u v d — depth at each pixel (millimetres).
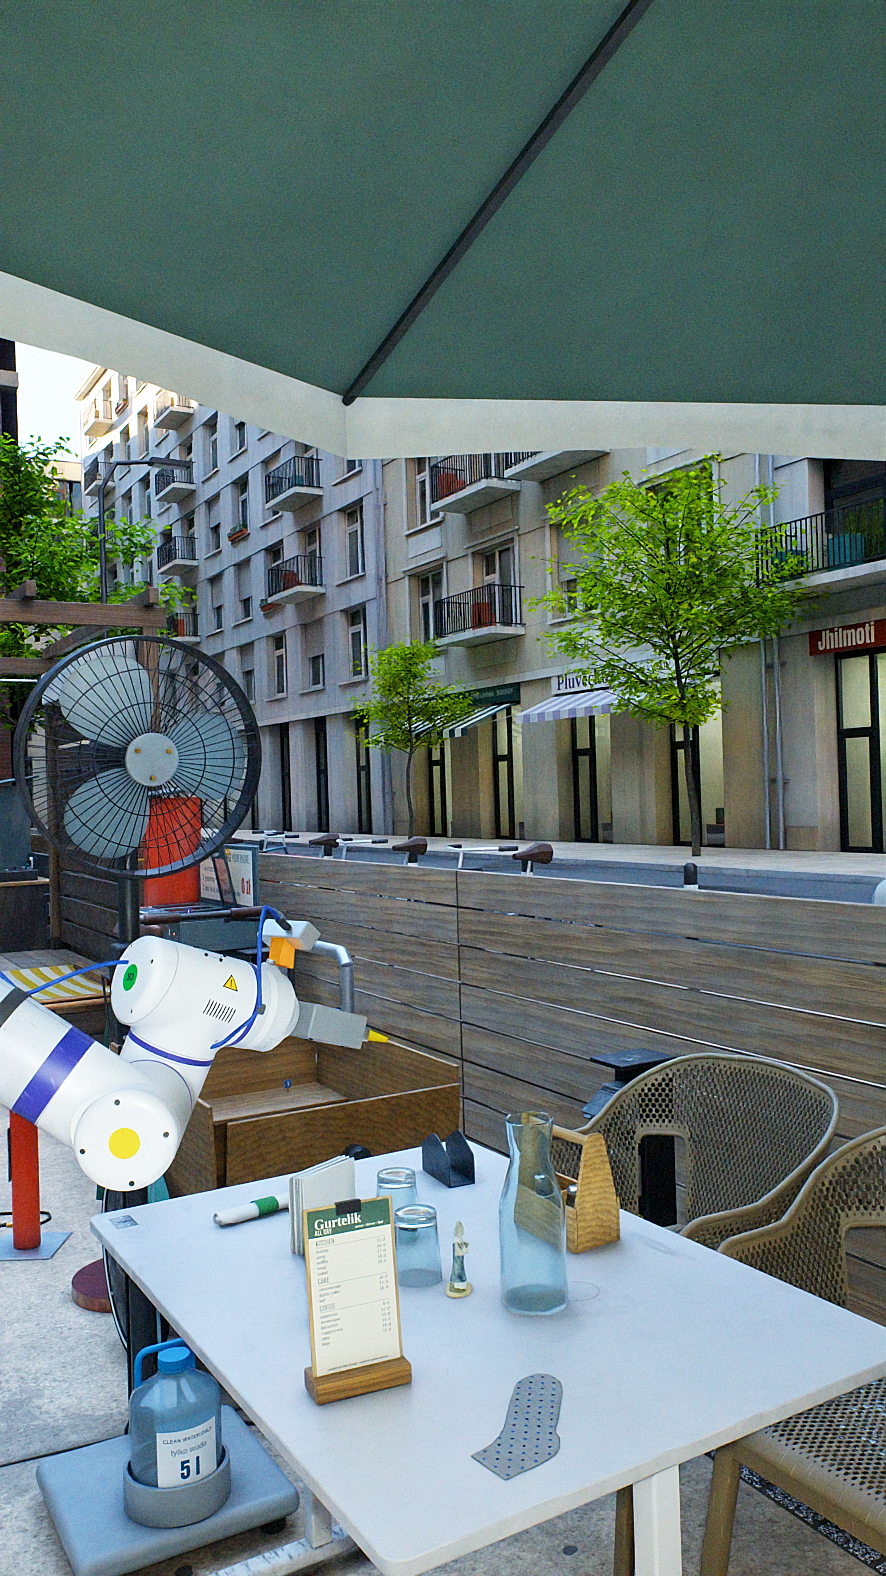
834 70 1534
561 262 1862
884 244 1872
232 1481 2299
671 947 3030
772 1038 2733
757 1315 1575
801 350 2121
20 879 8423
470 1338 1533
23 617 5770
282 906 5306
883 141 1667
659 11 1453
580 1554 2173
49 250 1596
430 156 1607
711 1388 1388
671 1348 1489
